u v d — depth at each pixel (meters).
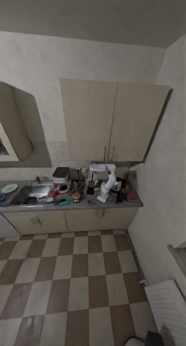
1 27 0.708
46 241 1.581
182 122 0.724
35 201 1.404
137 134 0.956
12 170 1.462
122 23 0.638
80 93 0.739
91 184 1.063
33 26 0.689
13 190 1.367
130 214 1.401
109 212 1.329
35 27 0.696
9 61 0.834
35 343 0.883
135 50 0.850
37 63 0.853
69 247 1.522
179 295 0.709
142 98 0.786
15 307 1.041
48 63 0.857
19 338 0.900
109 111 0.823
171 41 0.773
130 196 1.261
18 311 1.021
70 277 1.245
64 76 0.913
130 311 1.045
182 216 0.730
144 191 1.208
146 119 0.881
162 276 0.930
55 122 1.134
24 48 0.799
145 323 0.988
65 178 1.211
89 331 0.941
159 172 0.956
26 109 1.041
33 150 1.304
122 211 1.338
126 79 0.957
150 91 0.763
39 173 1.530
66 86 0.709
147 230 1.155
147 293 1.021
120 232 1.743
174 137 0.790
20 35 0.760
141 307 1.069
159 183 0.958
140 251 1.311
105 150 0.986
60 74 0.903
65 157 1.399
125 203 1.235
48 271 1.285
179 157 0.749
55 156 1.378
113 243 1.591
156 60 0.895
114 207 1.202
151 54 0.871
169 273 0.851
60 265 1.339
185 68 0.698
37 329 0.940
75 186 1.402
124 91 0.751
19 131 1.041
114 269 1.324
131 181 1.556
